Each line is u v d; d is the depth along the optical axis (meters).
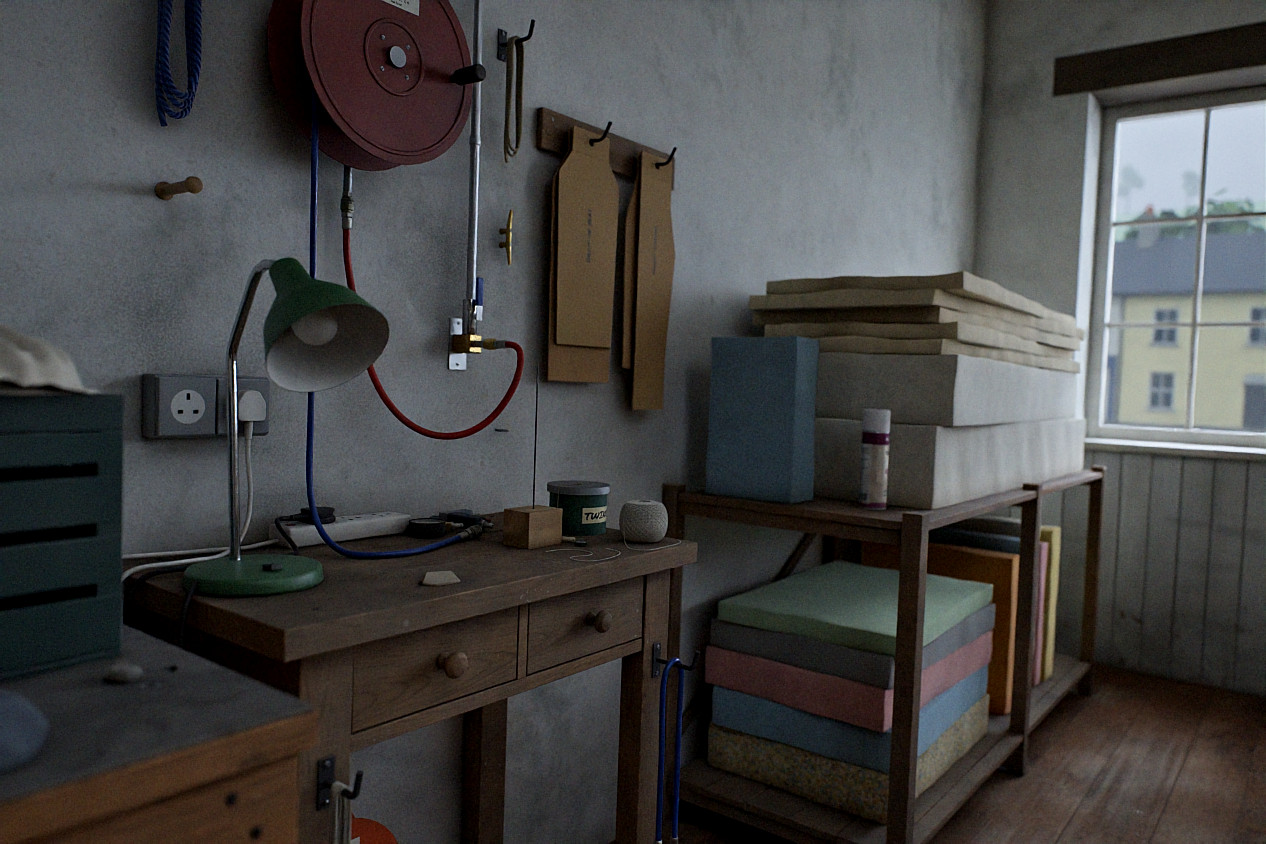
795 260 2.828
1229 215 3.827
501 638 1.276
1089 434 4.148
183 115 1.296
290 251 1.473
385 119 1.434
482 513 1.840
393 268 1.634
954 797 2.266
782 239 2.755
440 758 1.787
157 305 1.312
